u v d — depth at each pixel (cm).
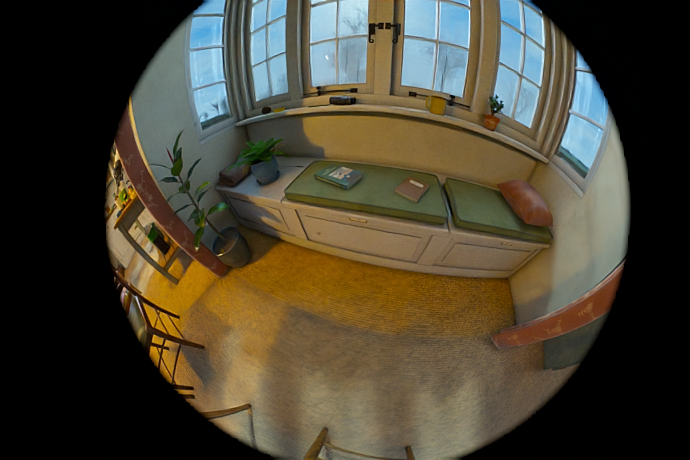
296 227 81.8
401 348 53.4
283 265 85.0
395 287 78.8
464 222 51.8
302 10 32.4
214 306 52.9
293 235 91.3
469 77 49.8
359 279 82.3
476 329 54.6
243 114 83.0
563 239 34.2
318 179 66.8
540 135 47.6
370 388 37.9
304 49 53.9
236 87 64.4
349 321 64.2
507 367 29.7
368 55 55.2
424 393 33.3
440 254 71.3
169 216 32.4
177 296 43.0
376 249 78.1
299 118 82.1
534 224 44.0
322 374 41.9
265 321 57.2
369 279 82.5
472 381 31.9
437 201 58.7
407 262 80.3
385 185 64.8
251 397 20.3
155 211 23.5
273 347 47.5
